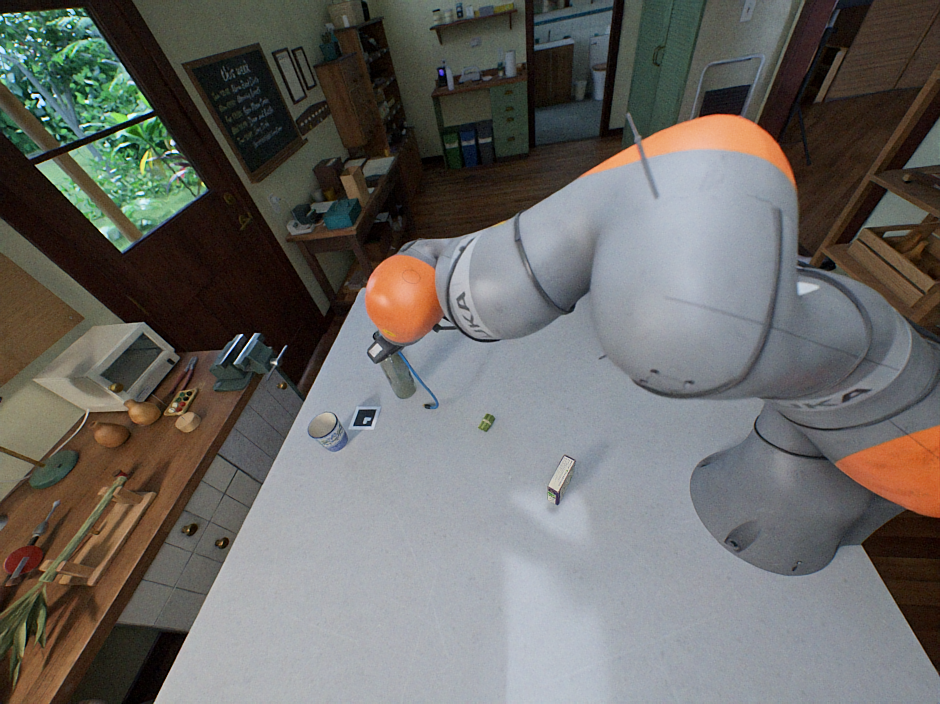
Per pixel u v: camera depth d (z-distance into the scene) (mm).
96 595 810
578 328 1123
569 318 1161
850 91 4337
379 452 929
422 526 782
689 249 218
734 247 213
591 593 651
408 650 637
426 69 4376
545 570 688
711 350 220
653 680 562
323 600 714
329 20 3153
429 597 688
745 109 2763
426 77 4436
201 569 1053
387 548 762
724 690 542
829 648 555
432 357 1139
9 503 1032
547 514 757
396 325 509
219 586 765
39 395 1142
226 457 1161
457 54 4247
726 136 241
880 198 1903
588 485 785
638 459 807
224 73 1939
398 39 4185
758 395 270
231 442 1184
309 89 2741
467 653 621
